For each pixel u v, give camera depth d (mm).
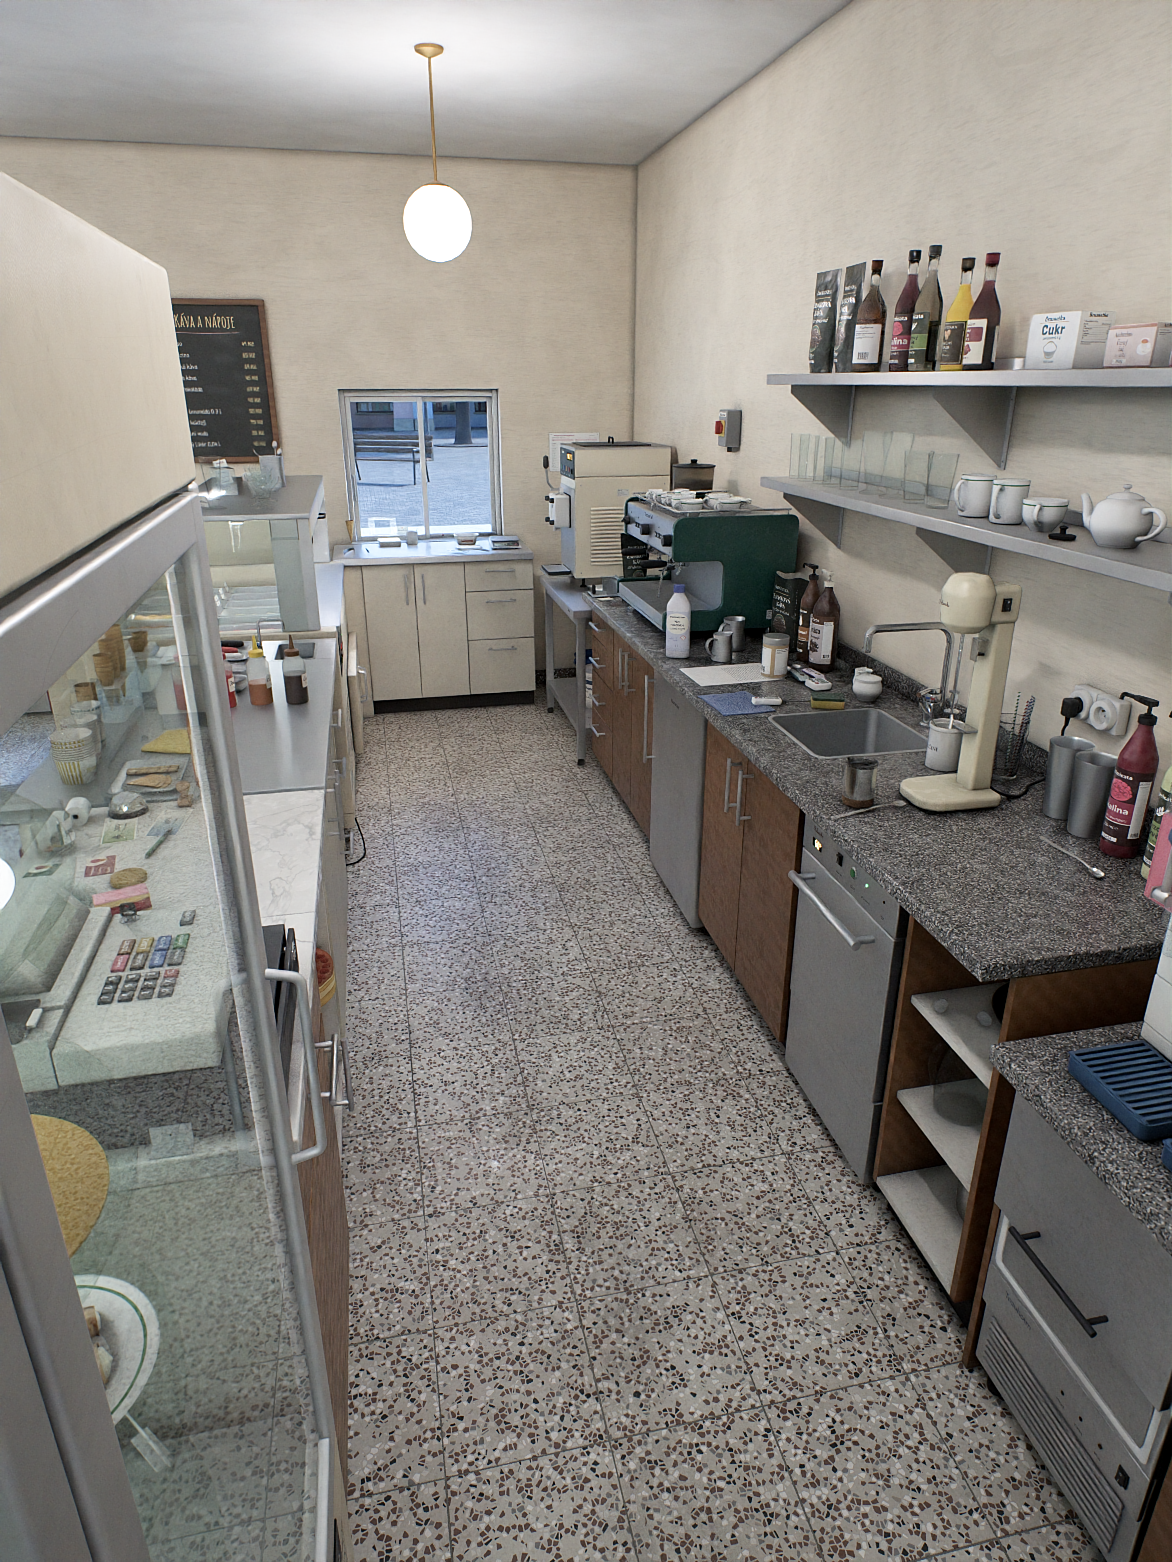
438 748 5160
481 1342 1970
